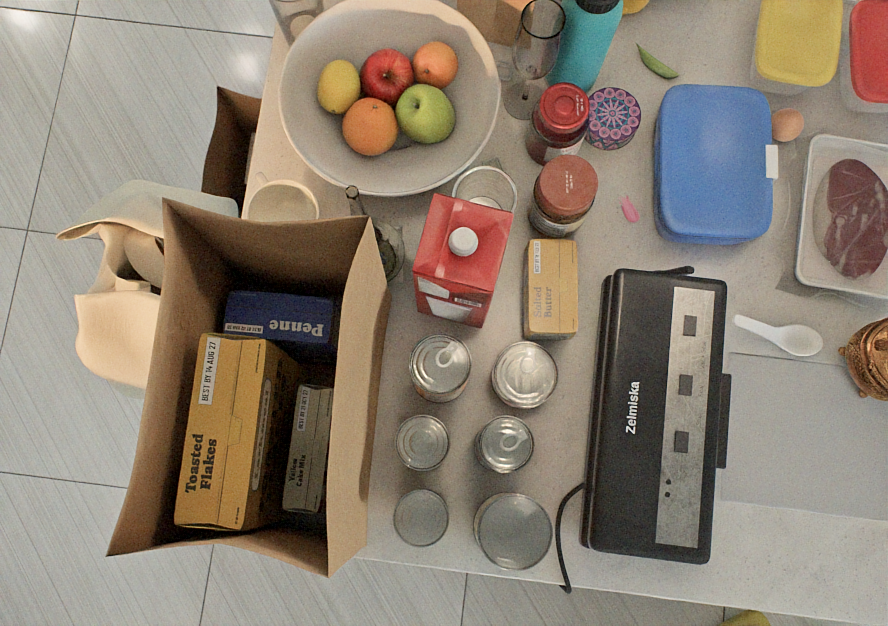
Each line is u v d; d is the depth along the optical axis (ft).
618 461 3.270
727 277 3.673
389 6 3.650
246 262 3.130
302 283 3.233
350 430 2.817
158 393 2.525
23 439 6.540
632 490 3.249
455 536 3.474
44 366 6.646
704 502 3.240
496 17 3.746
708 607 6.287
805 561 3.451
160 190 4.351
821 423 3.555
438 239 2.938
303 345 3.077
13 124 7.021
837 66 3.855
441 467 3.526
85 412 6.577
